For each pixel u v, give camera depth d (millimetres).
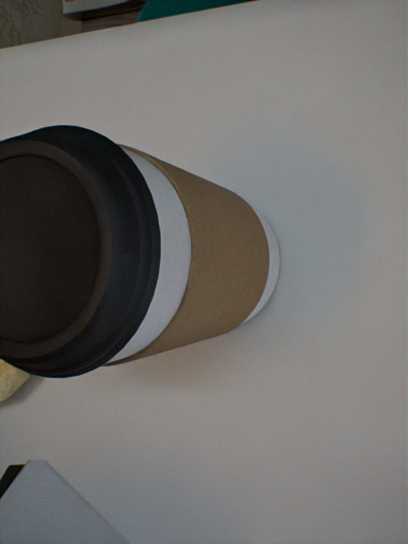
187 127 374
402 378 328
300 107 351
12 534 76
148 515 375
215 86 368
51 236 270
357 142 340
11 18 1363
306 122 349
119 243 259
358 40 341
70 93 402
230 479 358
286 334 350
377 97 337
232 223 313
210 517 362
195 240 285
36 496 86
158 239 266
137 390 380
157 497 373
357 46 341
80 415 393
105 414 387
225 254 303
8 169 277
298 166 350
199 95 372
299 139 350
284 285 351
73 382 395
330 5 348
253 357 356
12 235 276
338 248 341
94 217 264
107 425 386
